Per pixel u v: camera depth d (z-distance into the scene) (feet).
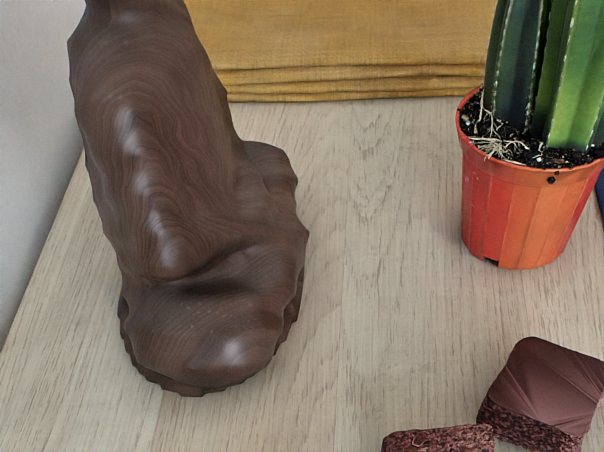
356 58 2.023
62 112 1.980
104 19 1.128
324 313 1.575
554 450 1.301
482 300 1.573
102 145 1.140
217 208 1.358
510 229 1.524
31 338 1.576
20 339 1.576
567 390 1.312
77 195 1.859
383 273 1.637
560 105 1.313
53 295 1.650
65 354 1.544
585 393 1.306
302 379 1.471
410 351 1.500
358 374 1.472
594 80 1.262
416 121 1.971
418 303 1.578
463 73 2.000
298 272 1.520
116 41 1.118
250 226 1.418
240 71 2.053
